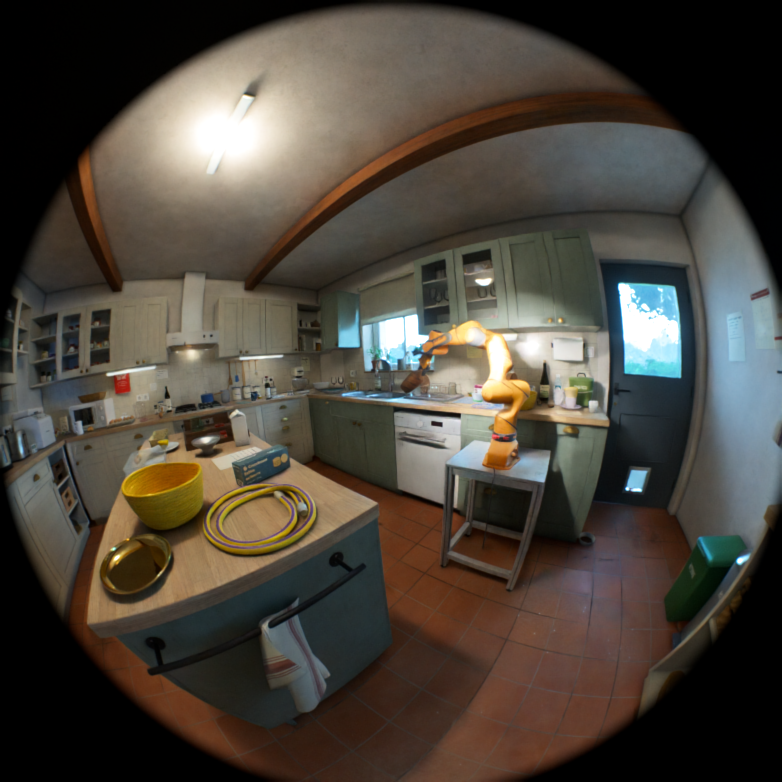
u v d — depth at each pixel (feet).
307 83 1.007
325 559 1.357
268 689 0.763
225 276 7.138
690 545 1.743
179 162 1.482
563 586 2.745
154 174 1.350
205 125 1.044
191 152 1.431
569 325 3.943
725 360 1.485
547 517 4.018
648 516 3.427
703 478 2.045
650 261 2.865
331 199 3.942
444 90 1.306
